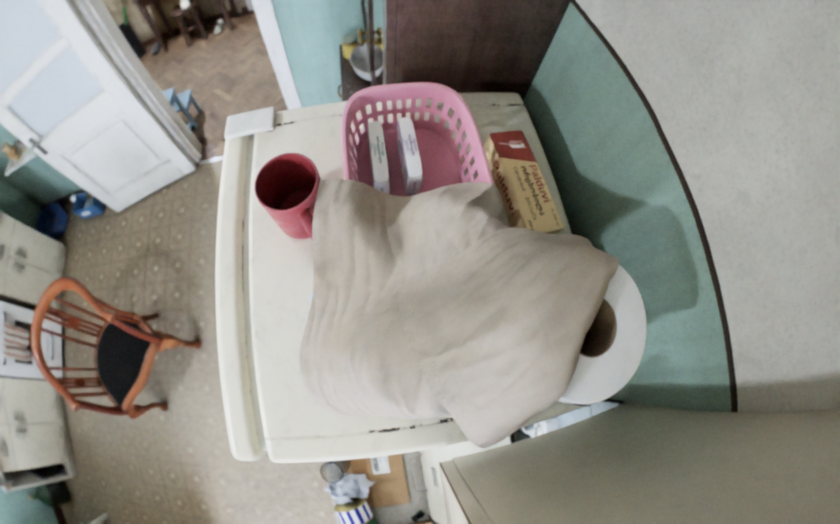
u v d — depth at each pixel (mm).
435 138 505
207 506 1378
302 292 427
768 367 166
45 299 899
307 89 1687
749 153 183
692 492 129
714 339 248
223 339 403
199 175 2044
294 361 399
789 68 105
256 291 424
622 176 393
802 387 117
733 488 101
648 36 270
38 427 1038
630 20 288
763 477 86
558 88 502
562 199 566
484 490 267
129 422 1486
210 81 2335
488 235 281
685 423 244
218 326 410
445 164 493
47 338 1390
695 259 279
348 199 370
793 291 144
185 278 1818
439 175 486
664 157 306
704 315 265
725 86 189
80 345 1597
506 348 205
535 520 187
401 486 820
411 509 800
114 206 1842
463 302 237
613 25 322
